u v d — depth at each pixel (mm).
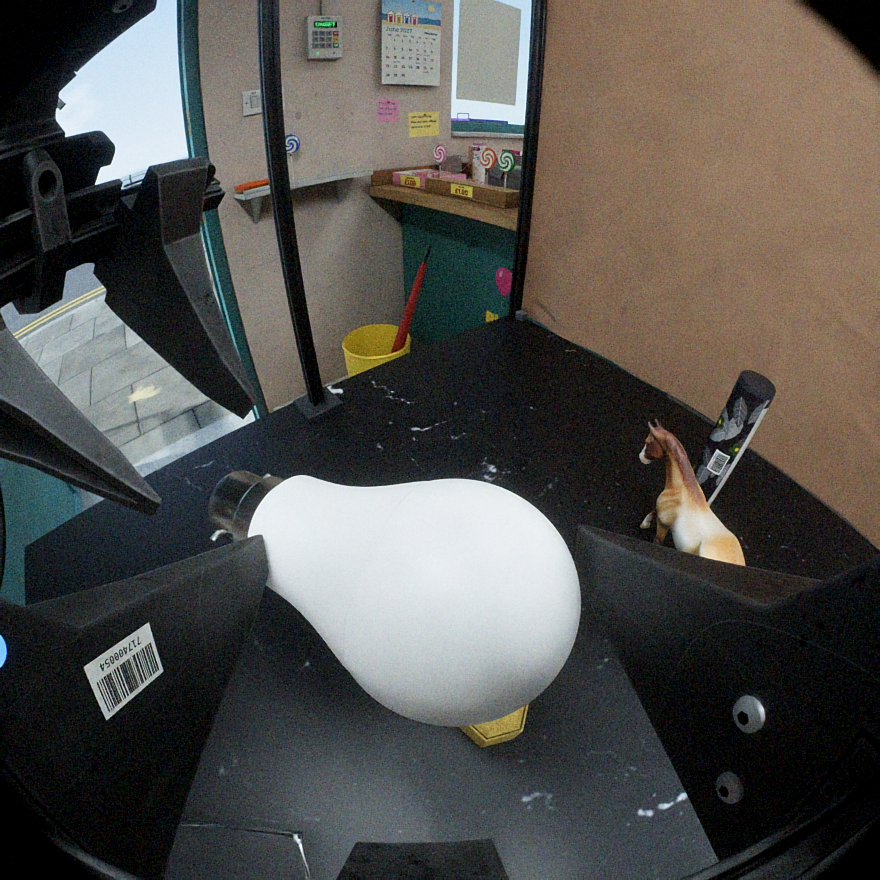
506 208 1071
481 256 1349
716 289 531
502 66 1522
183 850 194
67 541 417
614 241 627
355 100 1140
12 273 62
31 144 50
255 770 270
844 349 400
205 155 960
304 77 975
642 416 639
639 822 240
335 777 276
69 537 422
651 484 532
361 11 901
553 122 585
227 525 106
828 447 470
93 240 87
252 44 790
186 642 57
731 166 411
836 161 291
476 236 1319
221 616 69
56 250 69
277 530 93
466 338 797
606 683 344
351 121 1187
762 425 558
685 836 221
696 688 53
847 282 360
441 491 87
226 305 1322
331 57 958
